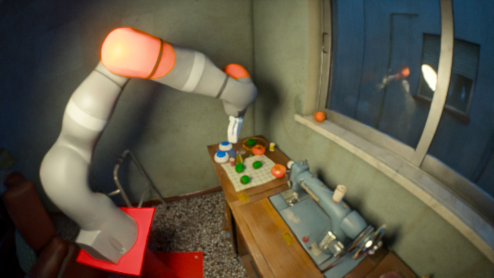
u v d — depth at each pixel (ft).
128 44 0.832
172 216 4.540
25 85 1.781
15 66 1.364
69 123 0.848
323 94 2.555
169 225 4.213
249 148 3.593
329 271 1.139
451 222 0.476
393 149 1.477
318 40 2.228
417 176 1.045
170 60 1.141
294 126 3.087
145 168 4.307
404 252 0.962
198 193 5.360
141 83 3.376
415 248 0.833
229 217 2.429
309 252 1.399
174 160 4.555
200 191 5.352
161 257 3.180
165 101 3.789
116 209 1.505
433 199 0.729
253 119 4.931
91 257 1.135
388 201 1.327
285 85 3.084
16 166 2.123
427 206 0.821
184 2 2.891
